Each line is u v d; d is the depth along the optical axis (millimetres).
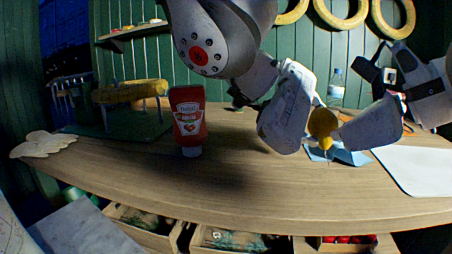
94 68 1112
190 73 1036
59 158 418
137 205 315
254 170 374
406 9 567
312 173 349
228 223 273
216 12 145
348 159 355
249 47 167
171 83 1085
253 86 293
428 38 600
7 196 1025
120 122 693
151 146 495
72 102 620
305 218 241
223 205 282
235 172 370
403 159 345
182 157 438
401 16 621
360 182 301
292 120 298
